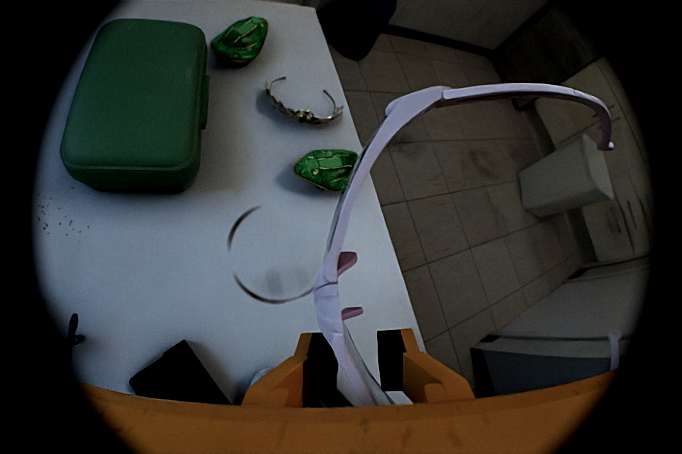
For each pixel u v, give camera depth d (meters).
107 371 0.240
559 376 0.938
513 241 1.699
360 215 0.412
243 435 0.058
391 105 0.092
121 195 0.291
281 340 0.320
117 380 0.242
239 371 0.293
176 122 0.267
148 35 0.277
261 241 0.343
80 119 0.227
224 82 0.382
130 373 0.249
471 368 1.305
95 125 0.233
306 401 0.097
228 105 0.375
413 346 0.099
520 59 2.052
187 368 0.250
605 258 1.800
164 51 0.281
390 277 0.404
